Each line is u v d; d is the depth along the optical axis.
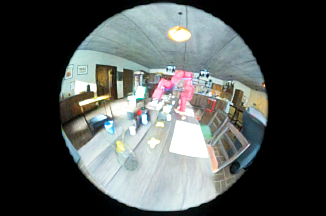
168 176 0.216
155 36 1.318
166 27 0.903
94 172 0.108
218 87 5.021
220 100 3.225
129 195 0.090
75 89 0.989
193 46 1.581
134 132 0.466
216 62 2.124
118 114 2.018
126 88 4.171
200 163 0.276
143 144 0.398
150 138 0.461
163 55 2.842
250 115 0.454
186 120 0.775
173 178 0.206
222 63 1.943
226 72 2.673
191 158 0.317
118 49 1.845
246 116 0.564
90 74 1.553
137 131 0.509
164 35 1.255
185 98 0.934
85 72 1.279
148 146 0.389
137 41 1.533
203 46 1.390
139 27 0.853
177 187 0.159
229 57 1.254
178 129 0.592
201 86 5.603
